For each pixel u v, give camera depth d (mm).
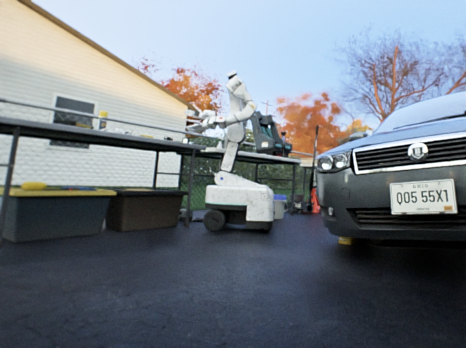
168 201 2693
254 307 1131
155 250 1880
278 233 2713
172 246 2008
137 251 1832
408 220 1635
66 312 1016
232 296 1224
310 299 1237
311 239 2515
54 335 874
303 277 1515
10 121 1813
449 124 1711
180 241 2170
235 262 1716
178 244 2074
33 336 865
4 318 958
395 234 1681
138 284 1298
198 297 1195
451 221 1516
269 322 1019
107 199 2286
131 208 2435
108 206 2523
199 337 901
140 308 1071
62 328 914
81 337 870
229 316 1047
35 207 1946
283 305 1164
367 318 1088
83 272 1412
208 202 2652
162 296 1186
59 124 2008
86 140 2604
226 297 1211
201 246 2055
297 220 3657
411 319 1097
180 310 1072
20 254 1649
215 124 2645
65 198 2071
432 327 1042
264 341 898
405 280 1547
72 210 2109
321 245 2299
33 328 907
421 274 1666
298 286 1382
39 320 955
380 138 1861
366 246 2343
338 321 1053
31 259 1571
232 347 857
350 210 1835
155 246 1981
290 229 2967
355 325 1029
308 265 1736
